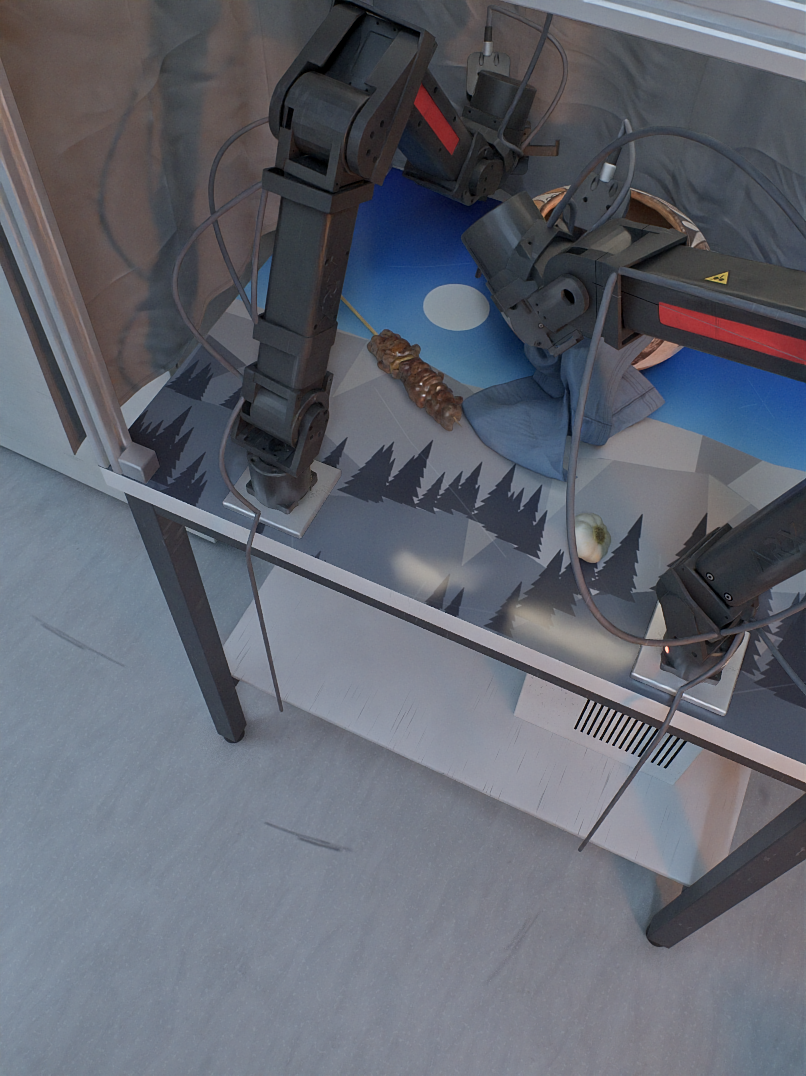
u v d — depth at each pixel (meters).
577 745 1.434
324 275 0.779
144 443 1.007
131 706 1.697
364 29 0.731
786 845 0.996
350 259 1.172
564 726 1.408
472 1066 1.397
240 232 1.113
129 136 0.842
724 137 1.055
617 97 1.082
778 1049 1.417
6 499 1.937
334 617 1.545
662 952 1.490
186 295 1.040
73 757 1.642
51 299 0.778
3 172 0.675
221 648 1.399
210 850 1.561
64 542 1.884
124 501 1.848
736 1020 1.438
